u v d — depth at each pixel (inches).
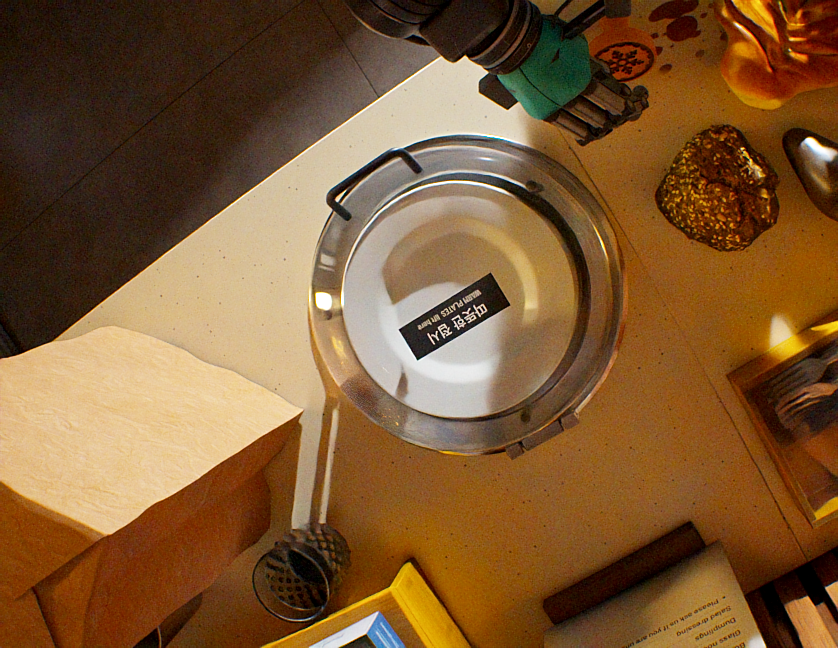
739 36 25.09
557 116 22.00
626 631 26.79
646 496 29.12
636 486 29.16
